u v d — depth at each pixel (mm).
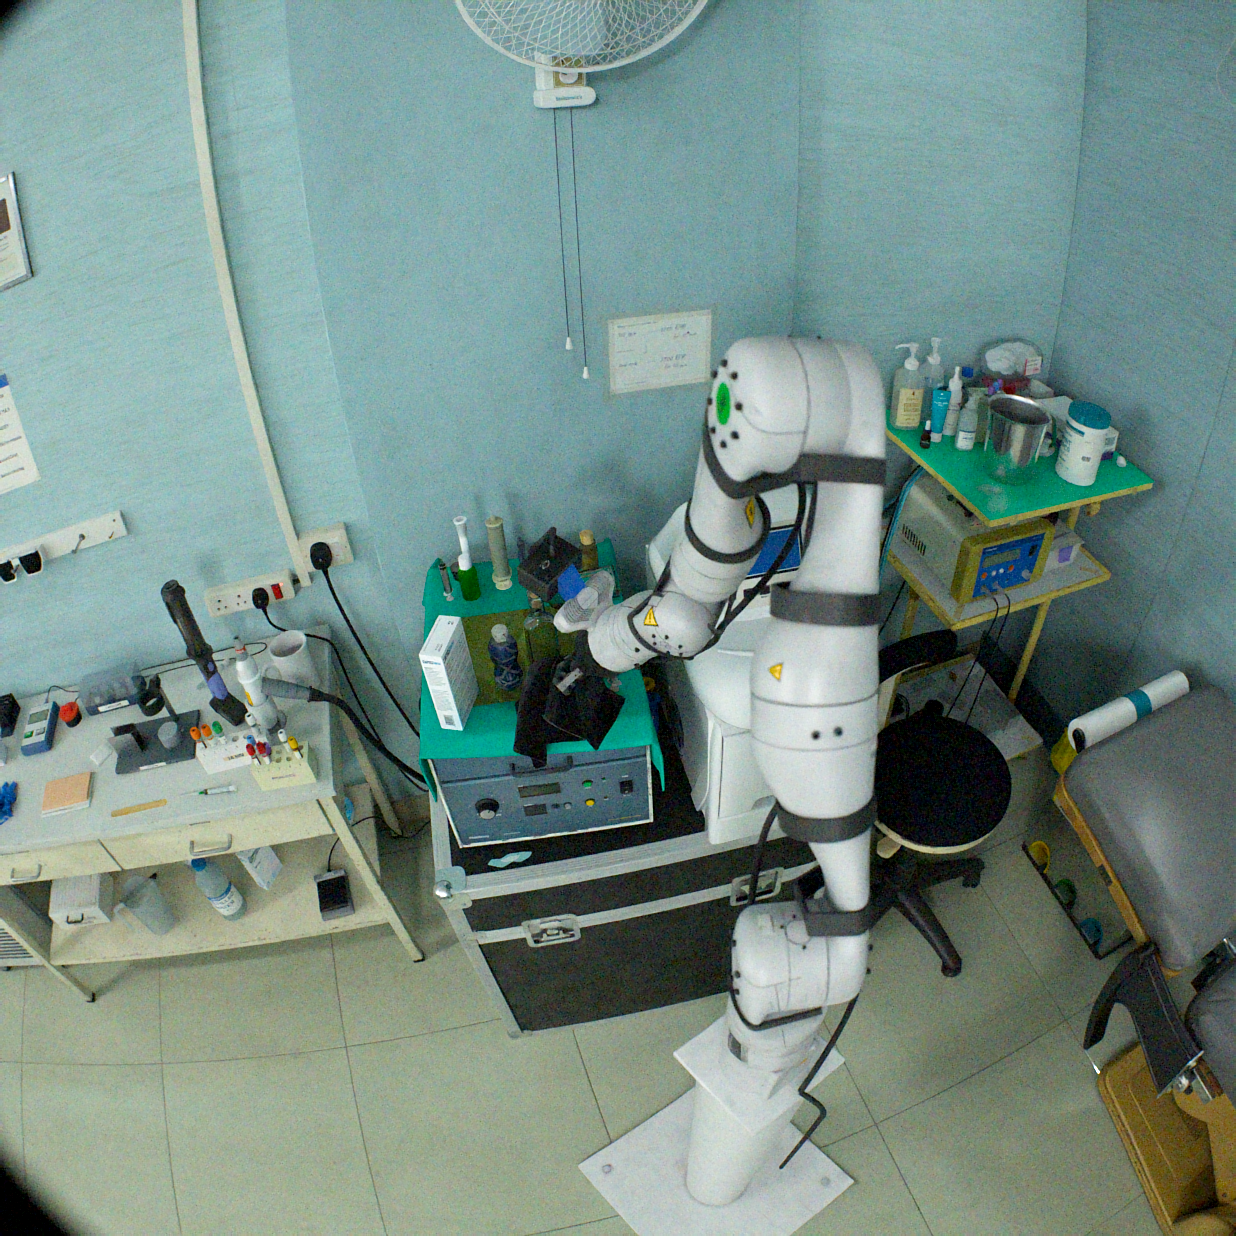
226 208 1162
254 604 1613
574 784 1259
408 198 1159
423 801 2232
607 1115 1571
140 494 1418
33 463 1265
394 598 1626
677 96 1187
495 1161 1461
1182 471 1633
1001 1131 1436
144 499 1428
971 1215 1268
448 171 1154
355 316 1252
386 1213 1318
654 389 1538
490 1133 1521
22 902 1581
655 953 1558
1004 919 1926
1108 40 1336
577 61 1047
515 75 1083
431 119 1087
